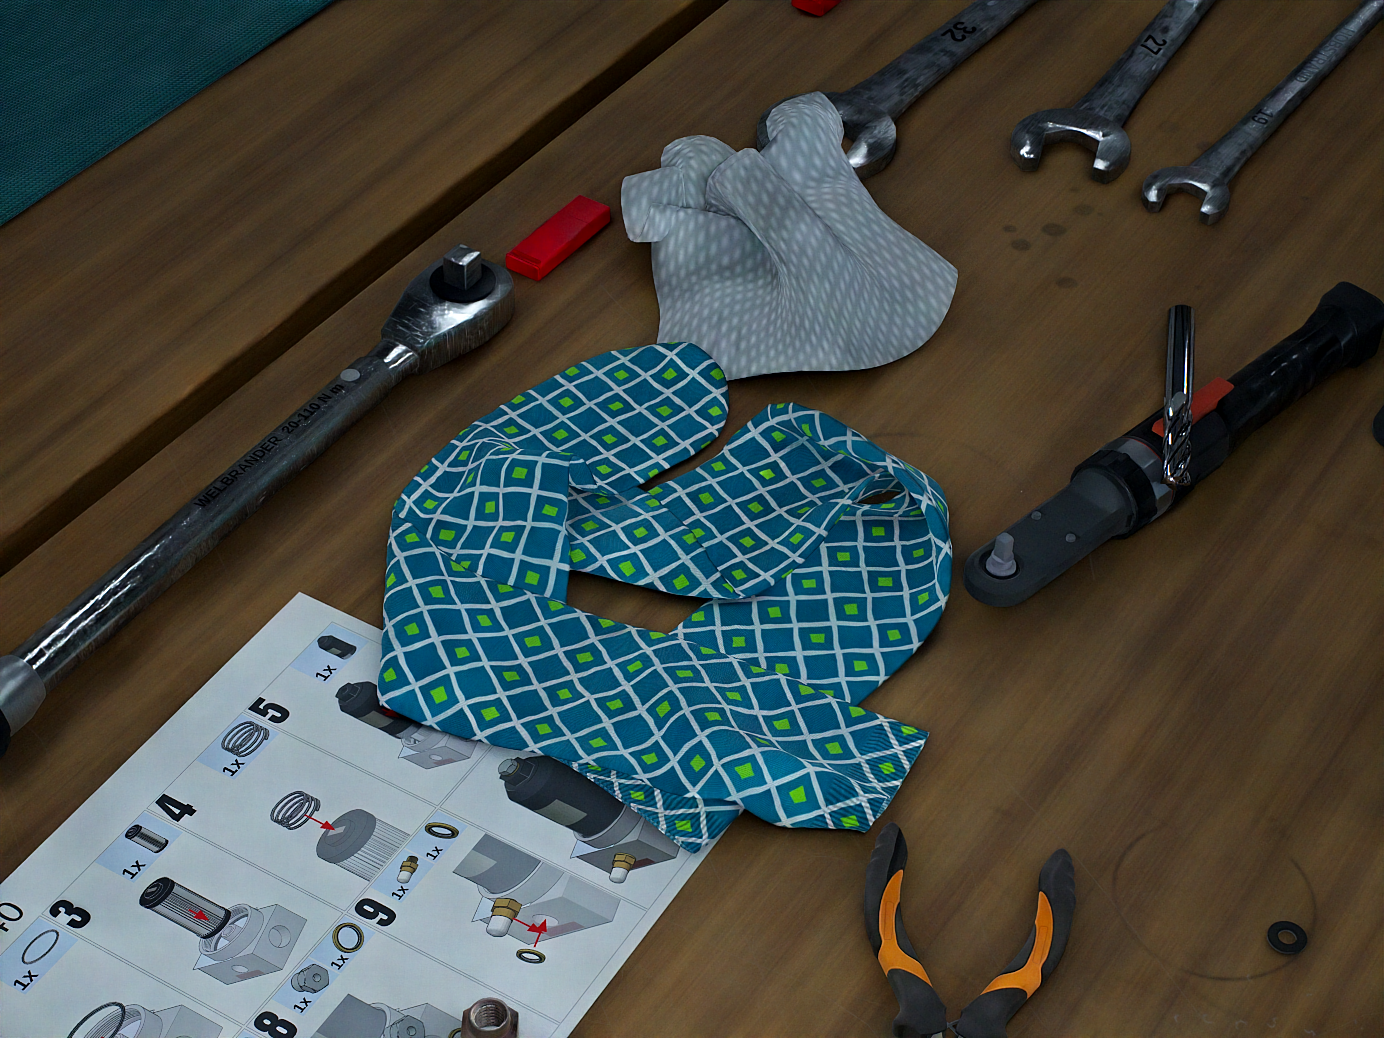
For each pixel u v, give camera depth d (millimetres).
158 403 1095
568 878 903
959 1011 863
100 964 873
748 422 1074
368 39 1312
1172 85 1288
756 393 1104
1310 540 1038
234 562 1022
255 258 1172
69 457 1068
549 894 897
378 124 1254
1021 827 923
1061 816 927
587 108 1296
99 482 1072
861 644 987
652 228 1149
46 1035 851
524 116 1261
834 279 1122
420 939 882
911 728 953
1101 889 902
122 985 866
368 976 870
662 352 1115
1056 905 880
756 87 1282
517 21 1326
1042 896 886
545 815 924
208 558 1023
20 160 1220
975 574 984
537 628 989
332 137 1245
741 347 1110
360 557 1025
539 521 1012
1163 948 883
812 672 976
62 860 906
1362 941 886
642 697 958
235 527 1021
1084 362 1122
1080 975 874
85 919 887
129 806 925
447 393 1102
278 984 867
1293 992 870
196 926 885
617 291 1156
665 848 913
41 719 957
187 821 920
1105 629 999
